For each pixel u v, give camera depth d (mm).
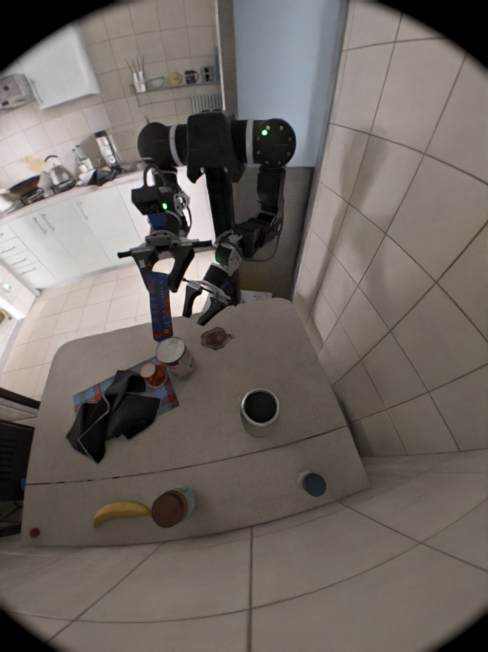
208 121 341
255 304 684
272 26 327
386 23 220
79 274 1845
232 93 465
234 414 489
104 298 1780
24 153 1179
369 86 338
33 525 332
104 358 585
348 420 870
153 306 296
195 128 354
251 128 356
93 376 552
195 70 1101
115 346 608
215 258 486
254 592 158
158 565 243
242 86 455
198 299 1714
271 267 1121
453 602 76
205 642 101
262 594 153
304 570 179
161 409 495
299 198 796
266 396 336
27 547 296
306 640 90
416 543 156
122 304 1722
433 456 410
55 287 1931
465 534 132
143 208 267
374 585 124
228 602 148
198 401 509
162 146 395
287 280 1223
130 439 447
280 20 315
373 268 550
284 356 573
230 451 443
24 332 1598
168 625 121
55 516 350
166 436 462
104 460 428
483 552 101
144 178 261
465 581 86
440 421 406
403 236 420
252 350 587
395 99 300
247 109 512
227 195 503
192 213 1669
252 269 1119
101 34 752
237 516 370
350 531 235
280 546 251
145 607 146
